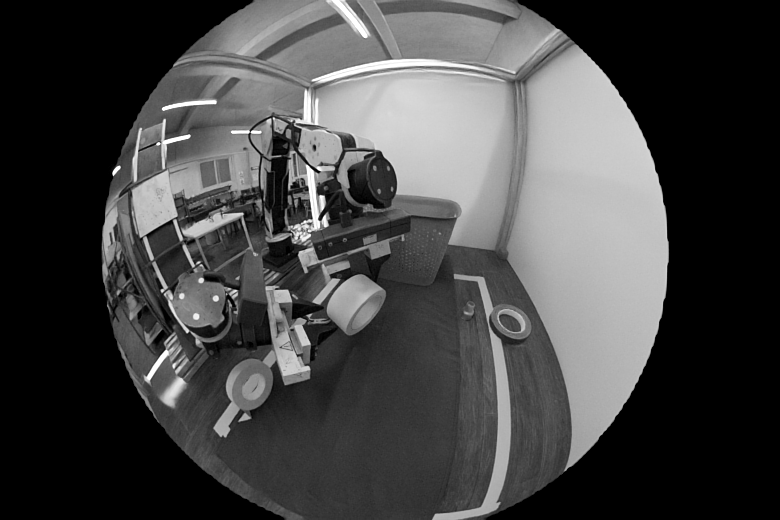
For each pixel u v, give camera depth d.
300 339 0.174
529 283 0.426
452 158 0.576
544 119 0.272
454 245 0.742
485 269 0.561
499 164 0.526
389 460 0.122
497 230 0.652
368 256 0.295
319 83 0.491
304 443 0.131
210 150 3.127
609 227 0.126
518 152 0.448
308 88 0.516
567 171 0.240
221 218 1.804
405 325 0.364
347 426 0.171
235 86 1.577
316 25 0.790
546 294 0.328
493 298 0.425
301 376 0.143
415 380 0.247
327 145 0.183
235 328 0.141
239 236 3.219
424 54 1.783
